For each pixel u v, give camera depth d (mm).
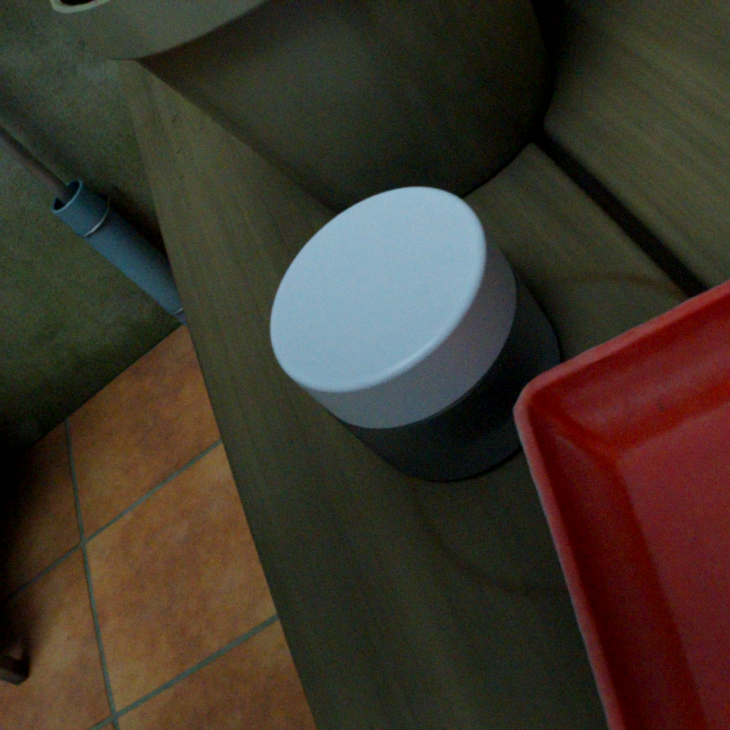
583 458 200
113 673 1082
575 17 315
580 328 239
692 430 196
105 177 1192
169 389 1332
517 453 229
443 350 193
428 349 191
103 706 1060
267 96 246
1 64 1029
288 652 960
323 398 208
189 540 1138
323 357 207
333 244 227
